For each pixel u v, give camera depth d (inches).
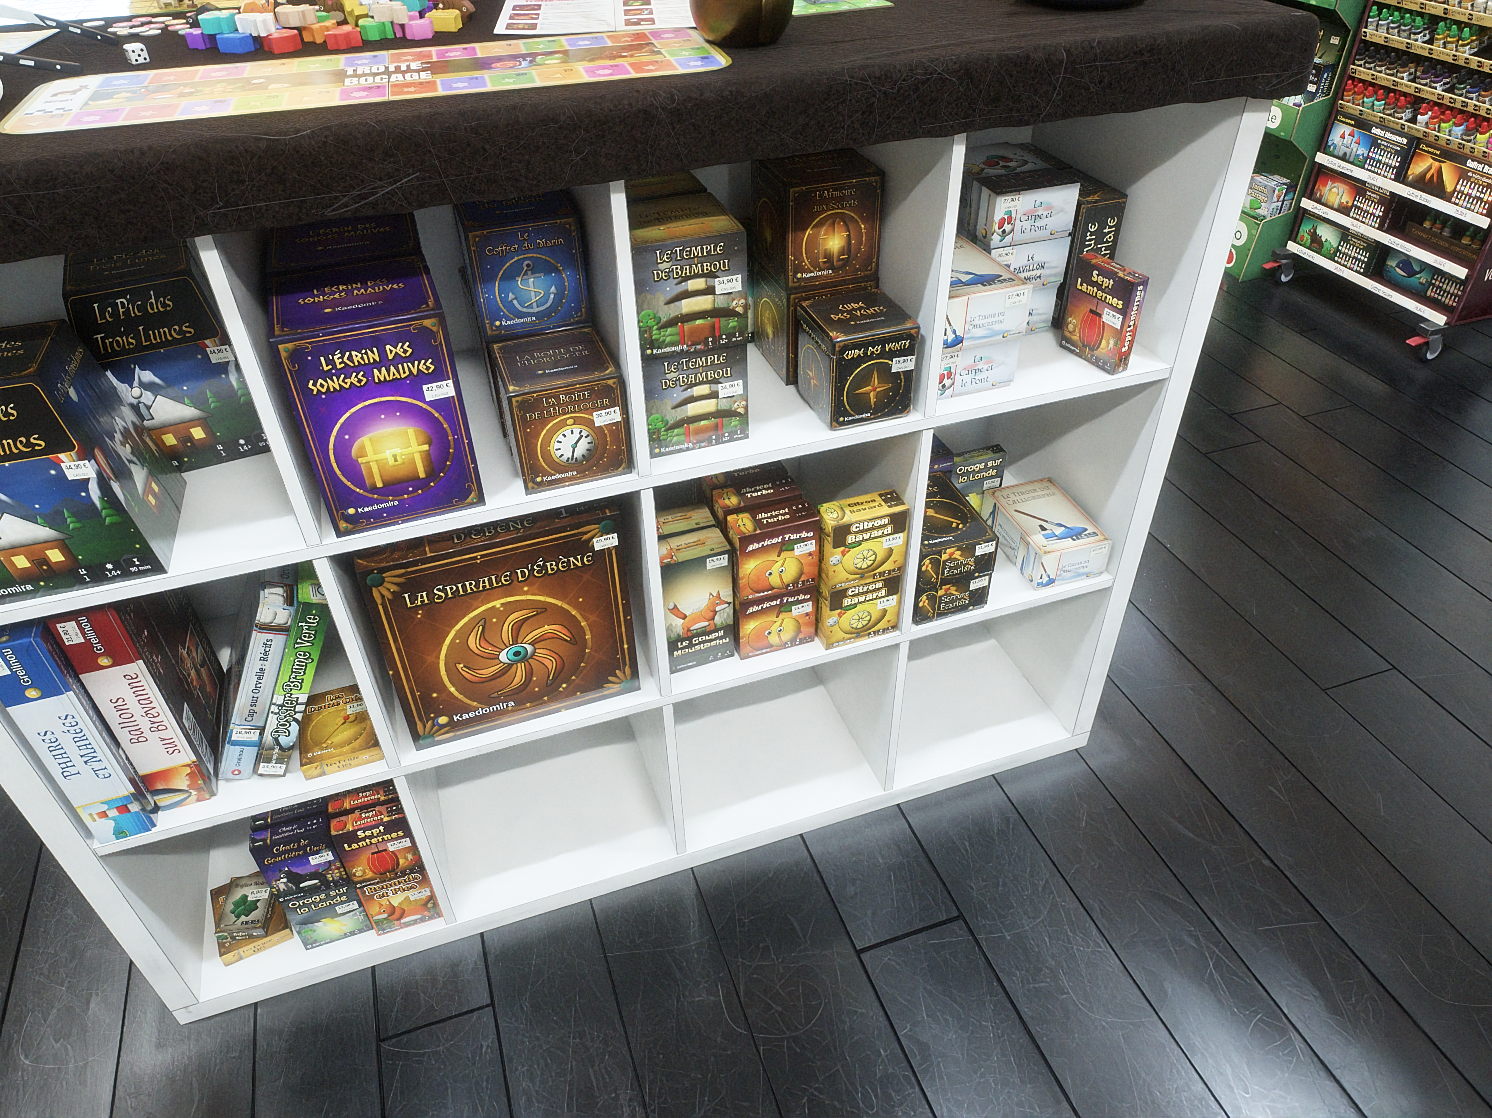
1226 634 77.94
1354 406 103.47
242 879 58.95
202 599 57.81
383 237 43.11
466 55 38.63
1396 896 60.24
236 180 31.64
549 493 43.61
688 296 41.20
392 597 44.65
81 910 61.48
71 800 44.64
